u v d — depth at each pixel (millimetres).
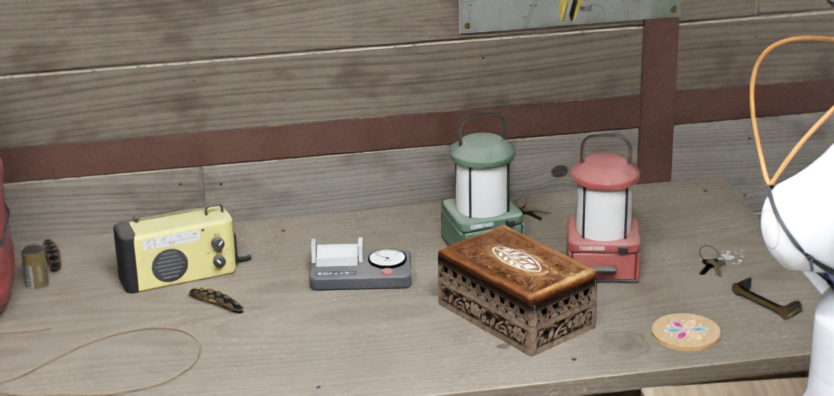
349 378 2198
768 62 2693
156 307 2387
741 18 2654
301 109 2587
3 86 2487
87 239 2593
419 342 2280
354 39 2552
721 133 2735
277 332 2313
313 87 2574
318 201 2661
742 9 2644
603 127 2689
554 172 2712
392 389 2170
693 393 2072
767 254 2499
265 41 2528
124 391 2173
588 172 2372
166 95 2538
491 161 2436
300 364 2233
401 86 2599
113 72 2508
